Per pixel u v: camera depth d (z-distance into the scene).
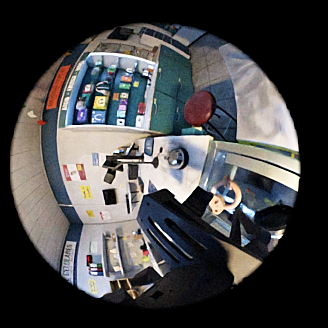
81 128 0.684
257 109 0.073
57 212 0.748
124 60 0.506
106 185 1.227
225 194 0.426
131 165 0.903
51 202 0.665
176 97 0.896
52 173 0.712
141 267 0.691
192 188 0.226
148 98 0.861
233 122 0.612
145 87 0.958
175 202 0.056
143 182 0.728
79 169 0.951
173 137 0.309
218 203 0.132
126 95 0.855
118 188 1.341
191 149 0.229
